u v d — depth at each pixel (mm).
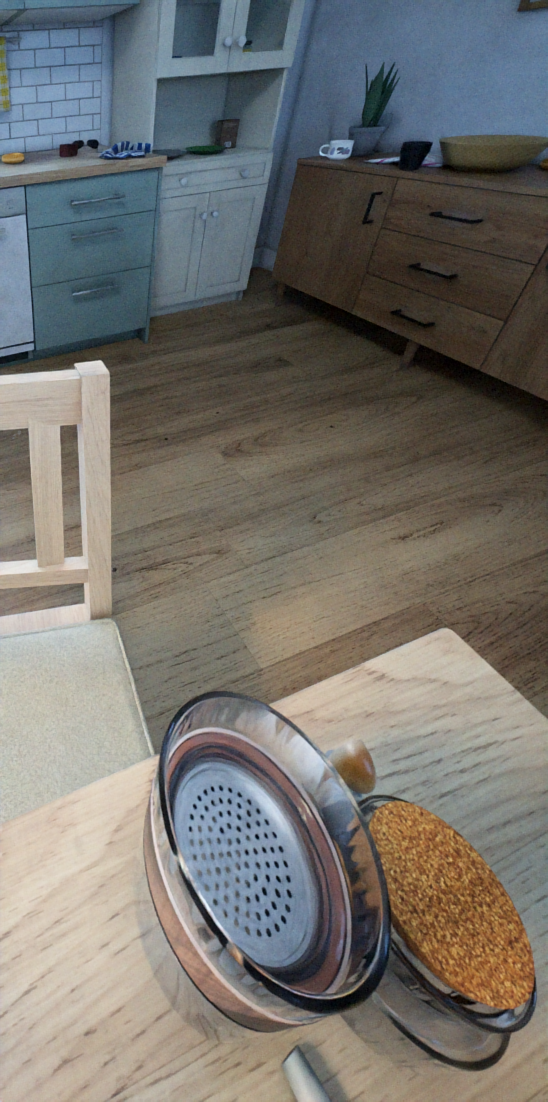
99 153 1868
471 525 1142
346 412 1555
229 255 2224
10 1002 209
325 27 2128
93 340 2063
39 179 1553
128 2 1617
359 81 2021
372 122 1828
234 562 1104
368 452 1386
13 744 505
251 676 891
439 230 1489
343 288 1874
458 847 177
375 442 1420
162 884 157
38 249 1696
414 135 1846
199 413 1612
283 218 2584
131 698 536
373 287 1747
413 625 949
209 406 1643
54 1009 206
